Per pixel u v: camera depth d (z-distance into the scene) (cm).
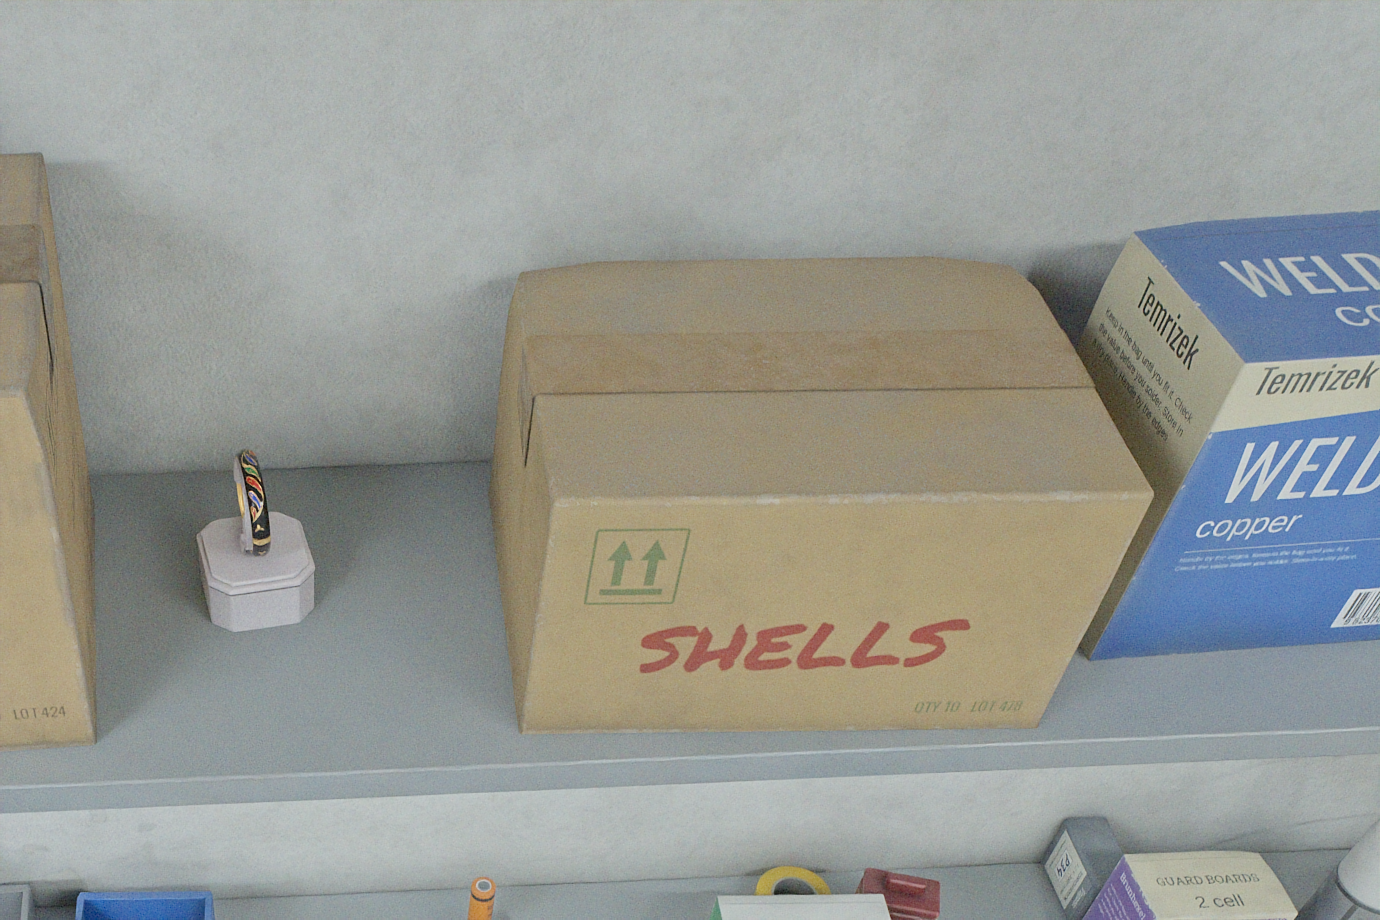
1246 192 78.9
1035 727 75.0
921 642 70.7
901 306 73.5
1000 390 69.0
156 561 84.1
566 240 79.2
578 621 69.6
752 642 70.6
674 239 79.5
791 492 64.6
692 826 116.6
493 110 73.9
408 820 114.5
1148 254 70.8
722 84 73.4
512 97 73.4
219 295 80.7
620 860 119.4
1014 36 72.3
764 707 73.9
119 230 77.7
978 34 72.2
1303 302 67.7
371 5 69.9
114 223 77.4
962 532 65.7
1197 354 67.8
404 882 120.3
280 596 79.1
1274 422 67.3
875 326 72.4
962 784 114.3
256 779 74.0
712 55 72.3
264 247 78.7
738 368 70.3
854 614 69.3
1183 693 76.6
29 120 73.2
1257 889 104.5
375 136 74.6
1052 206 79.0
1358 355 65.1
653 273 75.7
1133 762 76.1
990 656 71.4
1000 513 65.0
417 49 71.5
